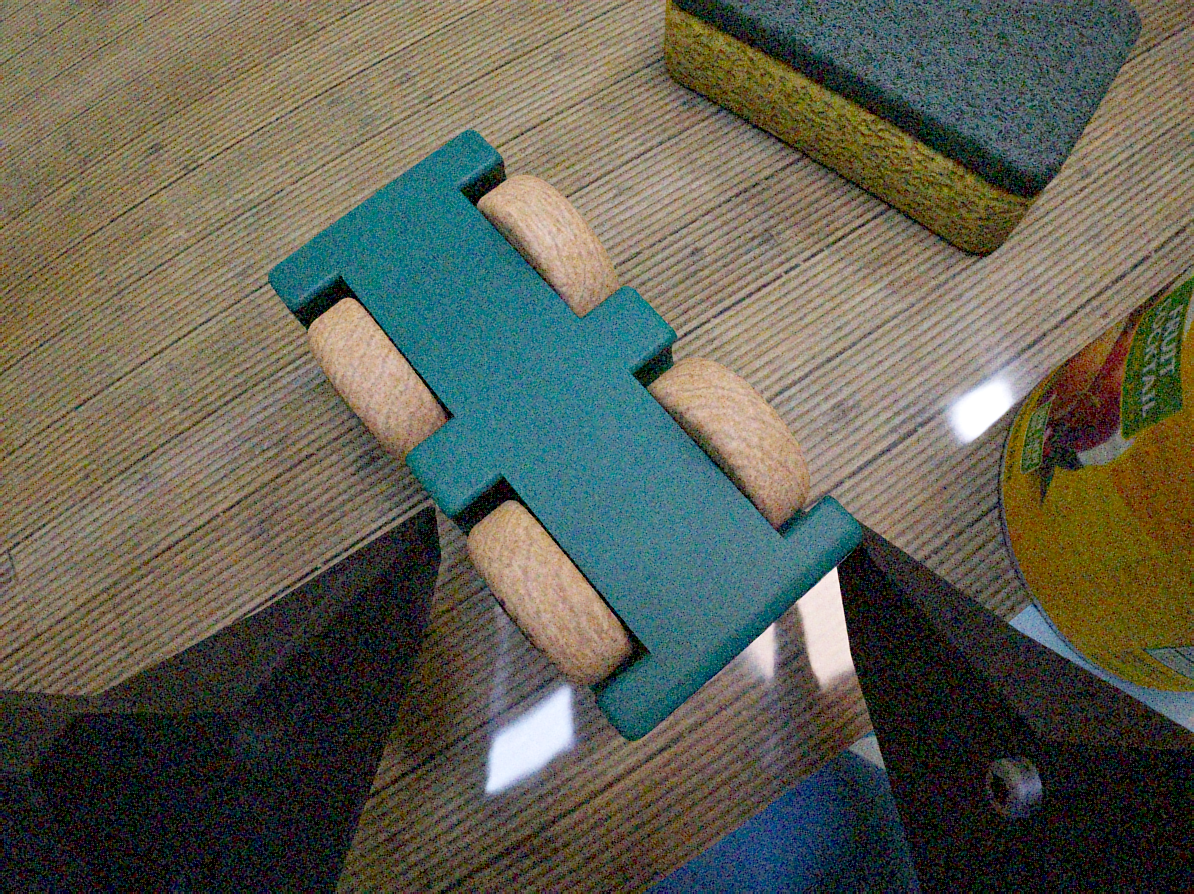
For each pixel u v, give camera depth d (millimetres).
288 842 83
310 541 158
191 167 190
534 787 142
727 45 166
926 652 92
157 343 175
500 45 196
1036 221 173
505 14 200
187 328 175
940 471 156
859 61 150
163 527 161
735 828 138
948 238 169
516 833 139
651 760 142
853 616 115
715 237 175
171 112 196
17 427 170
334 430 165
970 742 81
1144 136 180
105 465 166
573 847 138
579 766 143
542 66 193
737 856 137
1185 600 105
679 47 176
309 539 158
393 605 107
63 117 199
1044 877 67
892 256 172
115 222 186
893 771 101
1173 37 190
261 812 77
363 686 100
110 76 203
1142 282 167
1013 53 149
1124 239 171
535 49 195
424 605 120
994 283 169
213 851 69
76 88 203
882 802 138
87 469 166
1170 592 107
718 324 169
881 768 140
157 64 203
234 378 171
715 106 187
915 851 94
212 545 159
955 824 84
